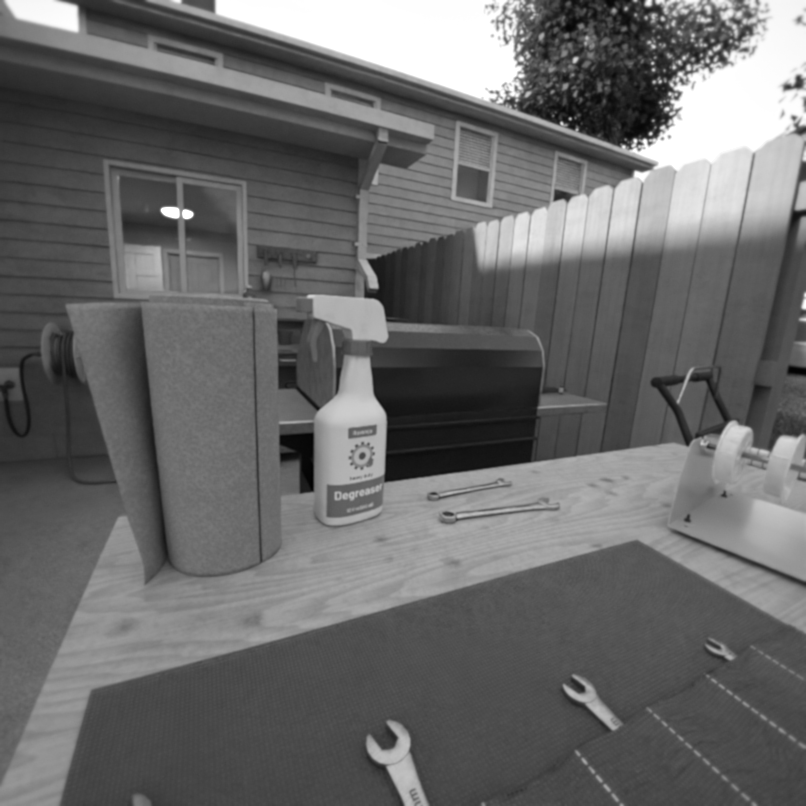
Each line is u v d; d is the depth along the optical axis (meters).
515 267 2.550
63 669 0.275
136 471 0.362
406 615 0.348
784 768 0.227
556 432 2.294
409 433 0.995
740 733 0.249
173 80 2.320
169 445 0.357
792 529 0.518
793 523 0.536
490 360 1.056
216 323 0.337
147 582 0.370
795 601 0.389
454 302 3.214
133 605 0.341
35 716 0.241
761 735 0.248
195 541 0.374
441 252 3.368
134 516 0.358
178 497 0.367
